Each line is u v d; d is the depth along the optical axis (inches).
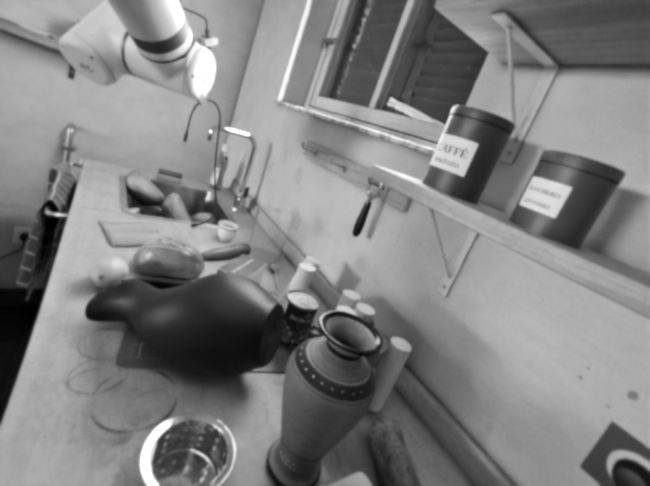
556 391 18.47
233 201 58.20
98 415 16.96
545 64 20.77
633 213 16.93
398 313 28.19
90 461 15.08
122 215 38.50
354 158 35.97
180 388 19.95
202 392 20.21
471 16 18.52
